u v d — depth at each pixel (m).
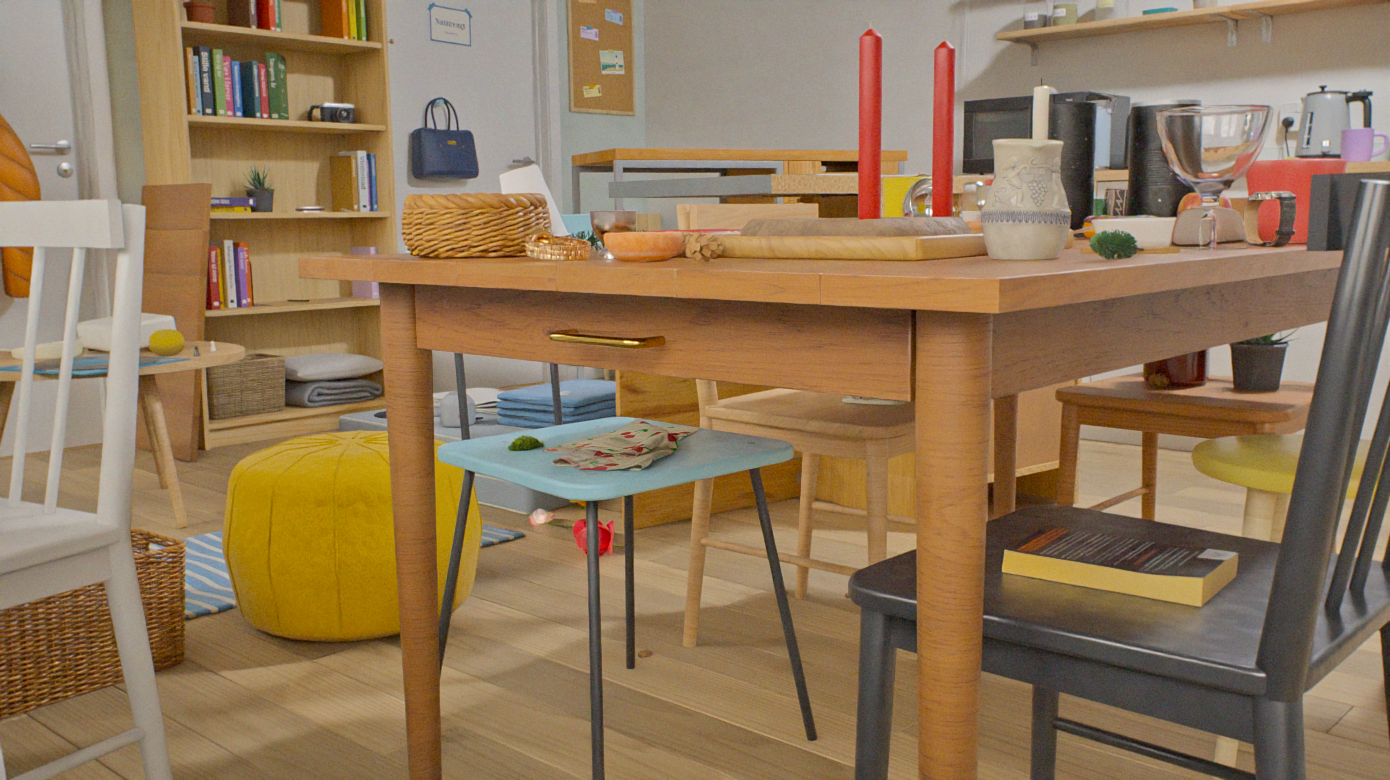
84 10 4.147
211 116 4.191
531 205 1.362
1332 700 2.009
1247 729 0.934
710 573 2.735
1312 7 3.977
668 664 2.189
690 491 3.207
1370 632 1.034
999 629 1.040
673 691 2.065
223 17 4.482
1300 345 3.720
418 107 5.229
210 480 3.772
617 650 2.262
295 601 2.237
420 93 5.230
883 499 1.983
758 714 1.967
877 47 1.239
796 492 3.437
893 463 3.175
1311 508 0.879
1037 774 1.447
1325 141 3.780
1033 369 1.042
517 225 1.338
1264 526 1.632
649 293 1.061
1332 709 1.971
